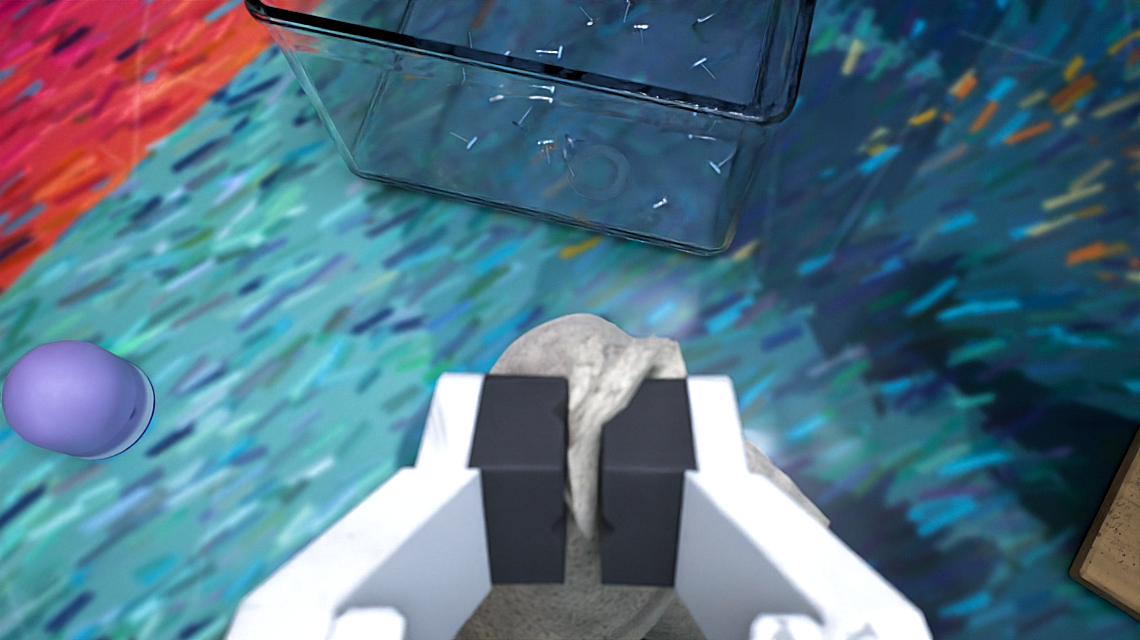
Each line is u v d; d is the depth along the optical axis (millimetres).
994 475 358
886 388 371
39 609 347
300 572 70
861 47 429
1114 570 334
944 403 369
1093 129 411
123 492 362
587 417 88
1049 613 340
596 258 394
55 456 368
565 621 123
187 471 365
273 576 70
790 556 72
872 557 348
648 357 91
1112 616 339
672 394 91
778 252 393
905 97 419
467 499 81
